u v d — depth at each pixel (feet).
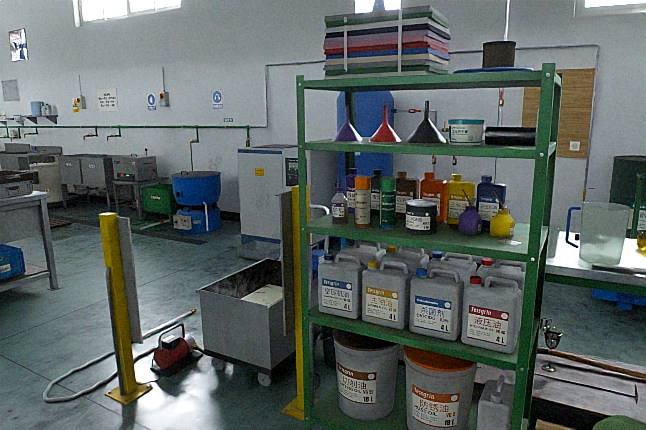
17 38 27.853
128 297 7.861
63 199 24.465
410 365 6.298
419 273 5.918
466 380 6.091
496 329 5.449
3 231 11.912
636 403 6.626
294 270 7.188
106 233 7.497
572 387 7.095
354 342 6.726
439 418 6.170
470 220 5.726
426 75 5.131
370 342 6.720
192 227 19.088
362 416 6.819
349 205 7.014
